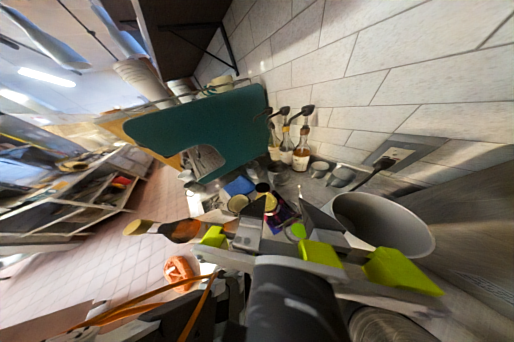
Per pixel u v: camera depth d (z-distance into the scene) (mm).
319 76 266
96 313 836
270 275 60
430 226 141
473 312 162
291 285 54
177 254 1041
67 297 970
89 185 1736
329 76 252
